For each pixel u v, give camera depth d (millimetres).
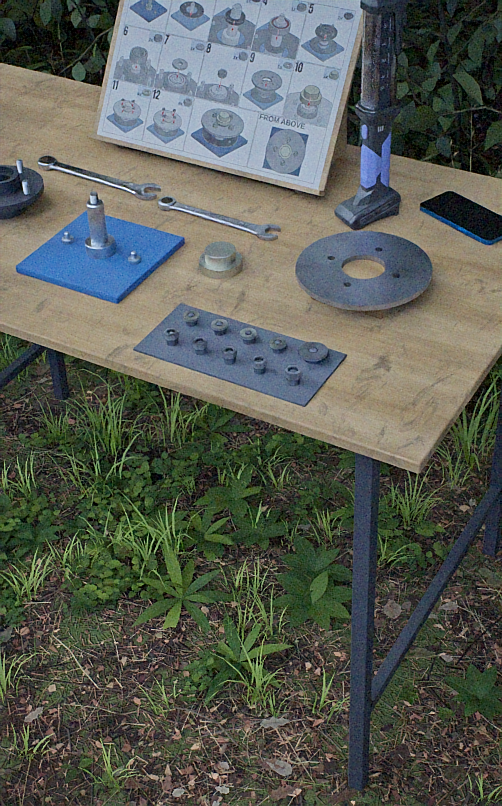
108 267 1823
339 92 1933
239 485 2560
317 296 1702
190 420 2692
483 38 2511
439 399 1580
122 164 2087
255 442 2659
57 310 1763
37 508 2524
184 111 2054
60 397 2818
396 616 2297
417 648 2239
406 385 1604
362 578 1720
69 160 2104
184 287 1797
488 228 1873
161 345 1683
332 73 1936
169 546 2377
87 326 1730
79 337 1711
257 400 1591
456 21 2695
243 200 1982
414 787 2022
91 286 1786
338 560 2410
